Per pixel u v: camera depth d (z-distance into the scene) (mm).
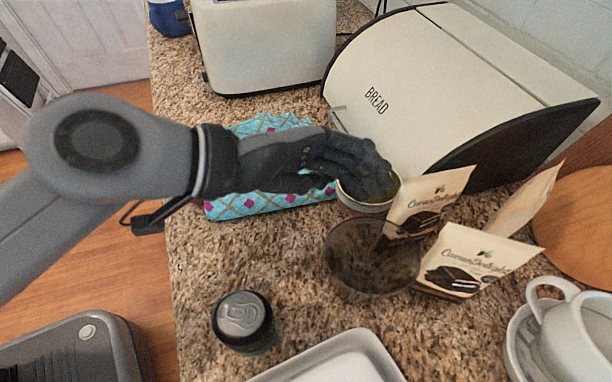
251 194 466
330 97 630
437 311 397
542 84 411
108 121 186
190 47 809
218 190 230
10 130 1722
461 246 286
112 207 252
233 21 537
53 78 2073
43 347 963
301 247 454
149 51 806
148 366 1079
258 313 300
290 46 602
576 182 405
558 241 424
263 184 274
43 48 1938
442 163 404
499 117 389
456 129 408
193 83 708
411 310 398
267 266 436
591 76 455
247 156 232
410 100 463
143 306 1283
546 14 487
